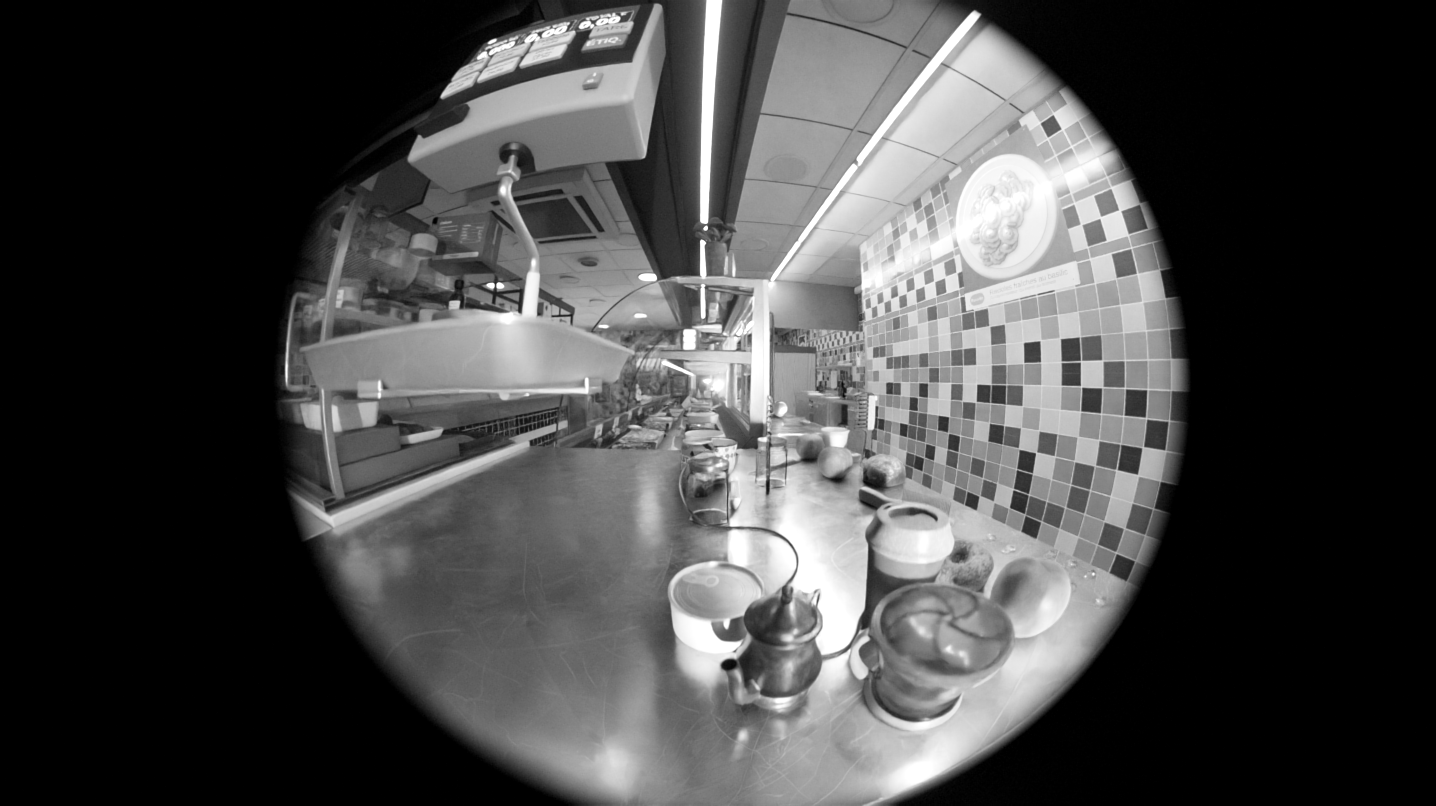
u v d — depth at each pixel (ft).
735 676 0.392
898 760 0.249
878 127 3.701
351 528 0.704
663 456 2.900
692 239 4.729
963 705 0.333
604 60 0.747
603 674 0.531
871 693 0.444
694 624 0.656
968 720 0.284
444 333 0.463
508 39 0.662
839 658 0.603
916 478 6.316
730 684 0.402
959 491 4.894
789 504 1.750
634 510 1.627
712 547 1.262
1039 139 2.197
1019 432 3.628
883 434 7.882
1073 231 2.264
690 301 8.369
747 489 2.025
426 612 0.520
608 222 6.857
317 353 0.398
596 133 0.951
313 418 0.798
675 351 3.263
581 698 0.438
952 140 3.529
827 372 16.768
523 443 2.914
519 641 0.569
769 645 0.454
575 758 0.263
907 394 6.836
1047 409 3.107
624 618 0.769
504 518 1.314
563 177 4.832
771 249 9.584
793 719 0.422
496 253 2.516
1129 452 1.682
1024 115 2.219
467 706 0.283
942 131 3.394
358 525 0.758
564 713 0.378
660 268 6.060
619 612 0.794
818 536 1.338
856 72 2.646
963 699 0.351
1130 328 1.674
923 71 2.257
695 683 0.540
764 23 0.942
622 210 6.824
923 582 0.596
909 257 6.394
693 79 1.611
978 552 0.834
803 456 2.755
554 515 1.452
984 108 2.513
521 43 0.680
